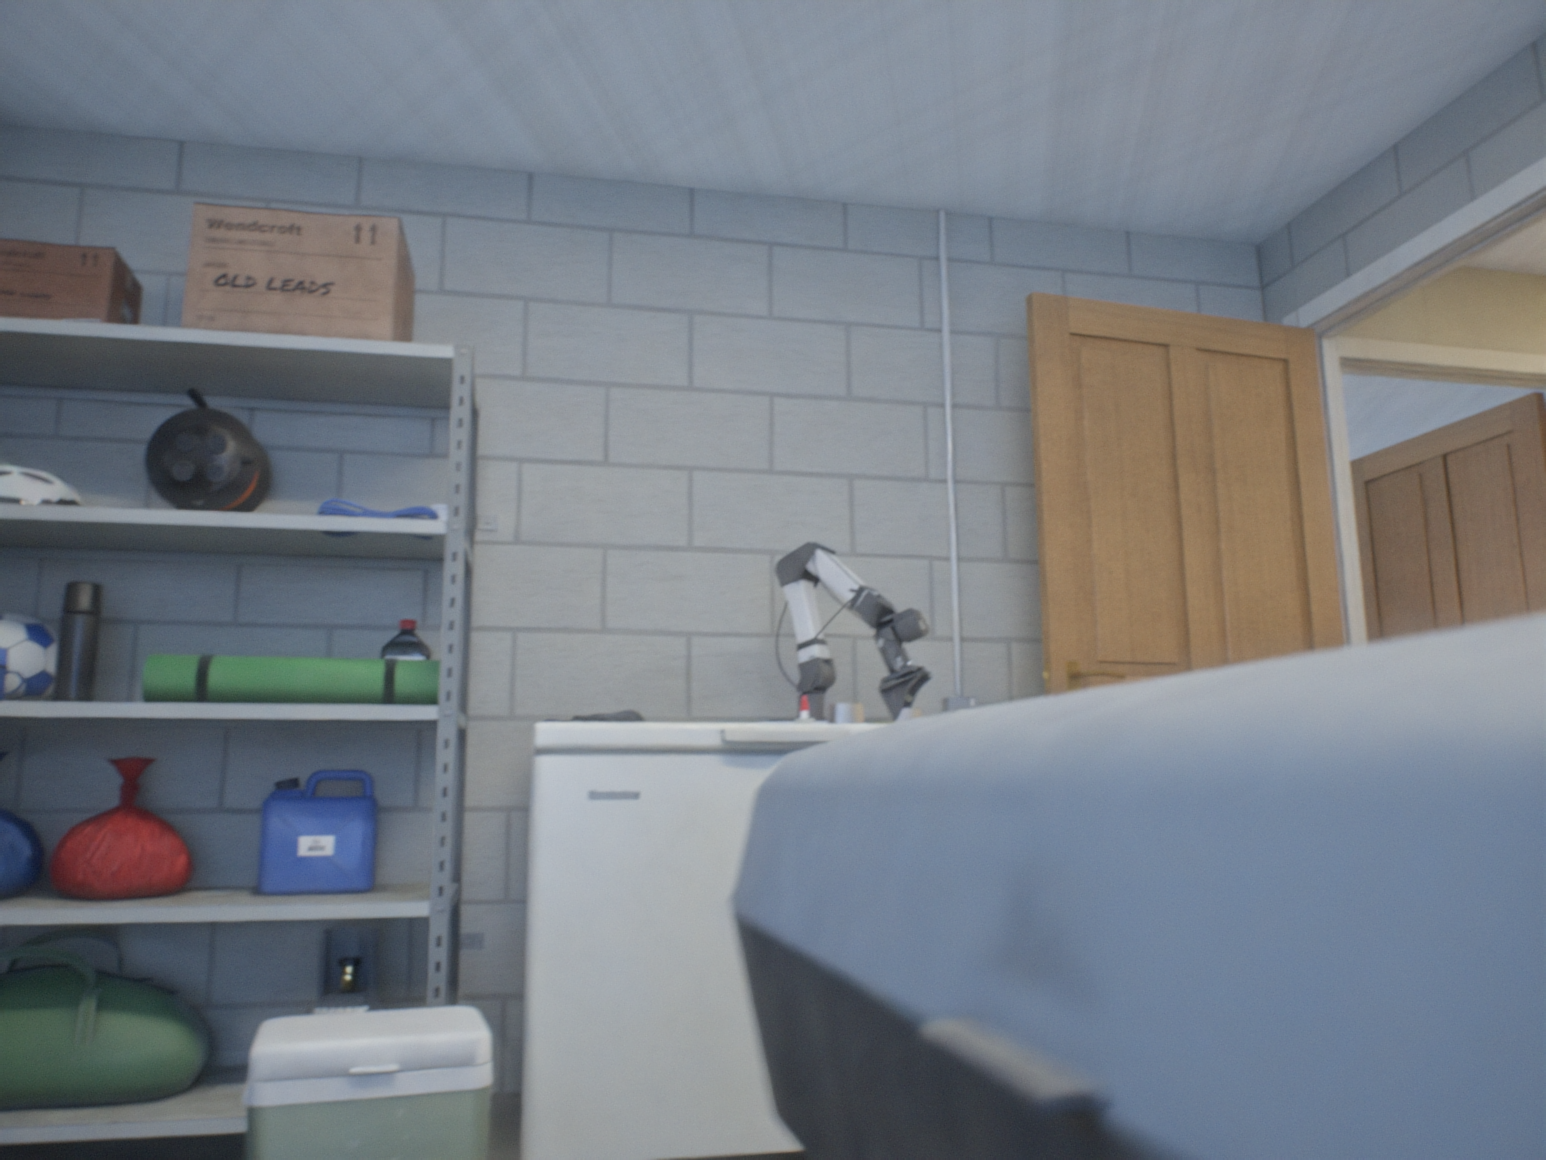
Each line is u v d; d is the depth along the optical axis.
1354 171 3.179
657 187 3.238
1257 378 3.244
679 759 2.287
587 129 2.965
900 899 0.595
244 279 2.561
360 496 2.926
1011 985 0.455
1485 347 3.728
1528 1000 0.231
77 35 2.562
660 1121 2.162
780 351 3.226
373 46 2.619
